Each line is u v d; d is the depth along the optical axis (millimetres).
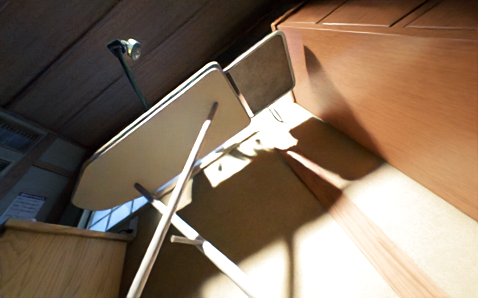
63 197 1679
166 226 354
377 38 303
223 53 1971
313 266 452
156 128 566
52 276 561
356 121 504
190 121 593
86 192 645
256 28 1892
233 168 811
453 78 244
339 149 602
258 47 502
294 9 555
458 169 320
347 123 553
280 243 523
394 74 316
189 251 669
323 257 452
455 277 333
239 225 626
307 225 515
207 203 766
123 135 556
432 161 359
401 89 322
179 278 624
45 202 1542
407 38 263
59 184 1727
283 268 482
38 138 1810
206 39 1902
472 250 341
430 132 324
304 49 513
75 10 1432
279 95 657
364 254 411
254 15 1907
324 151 627
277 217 574
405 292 348
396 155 443
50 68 1598
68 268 606
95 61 1699
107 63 1743
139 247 821
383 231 423
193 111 571
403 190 449
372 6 354
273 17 1816
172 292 606
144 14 1593
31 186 1525
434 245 370
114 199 721
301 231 513
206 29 1840
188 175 418
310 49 488
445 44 229
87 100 1901
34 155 1680
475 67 218
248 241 576
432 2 278
